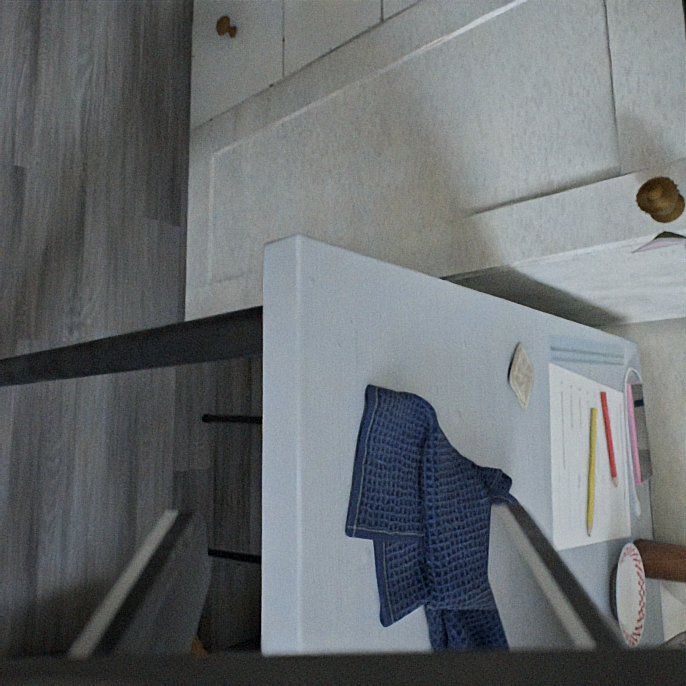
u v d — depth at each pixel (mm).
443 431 484
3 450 897
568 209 624
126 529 1034
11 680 68
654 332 1090
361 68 849
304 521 352
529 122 673
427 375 474
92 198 1052
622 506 830
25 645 892
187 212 1207
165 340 521
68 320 995
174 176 1192
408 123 791
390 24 820
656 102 576
